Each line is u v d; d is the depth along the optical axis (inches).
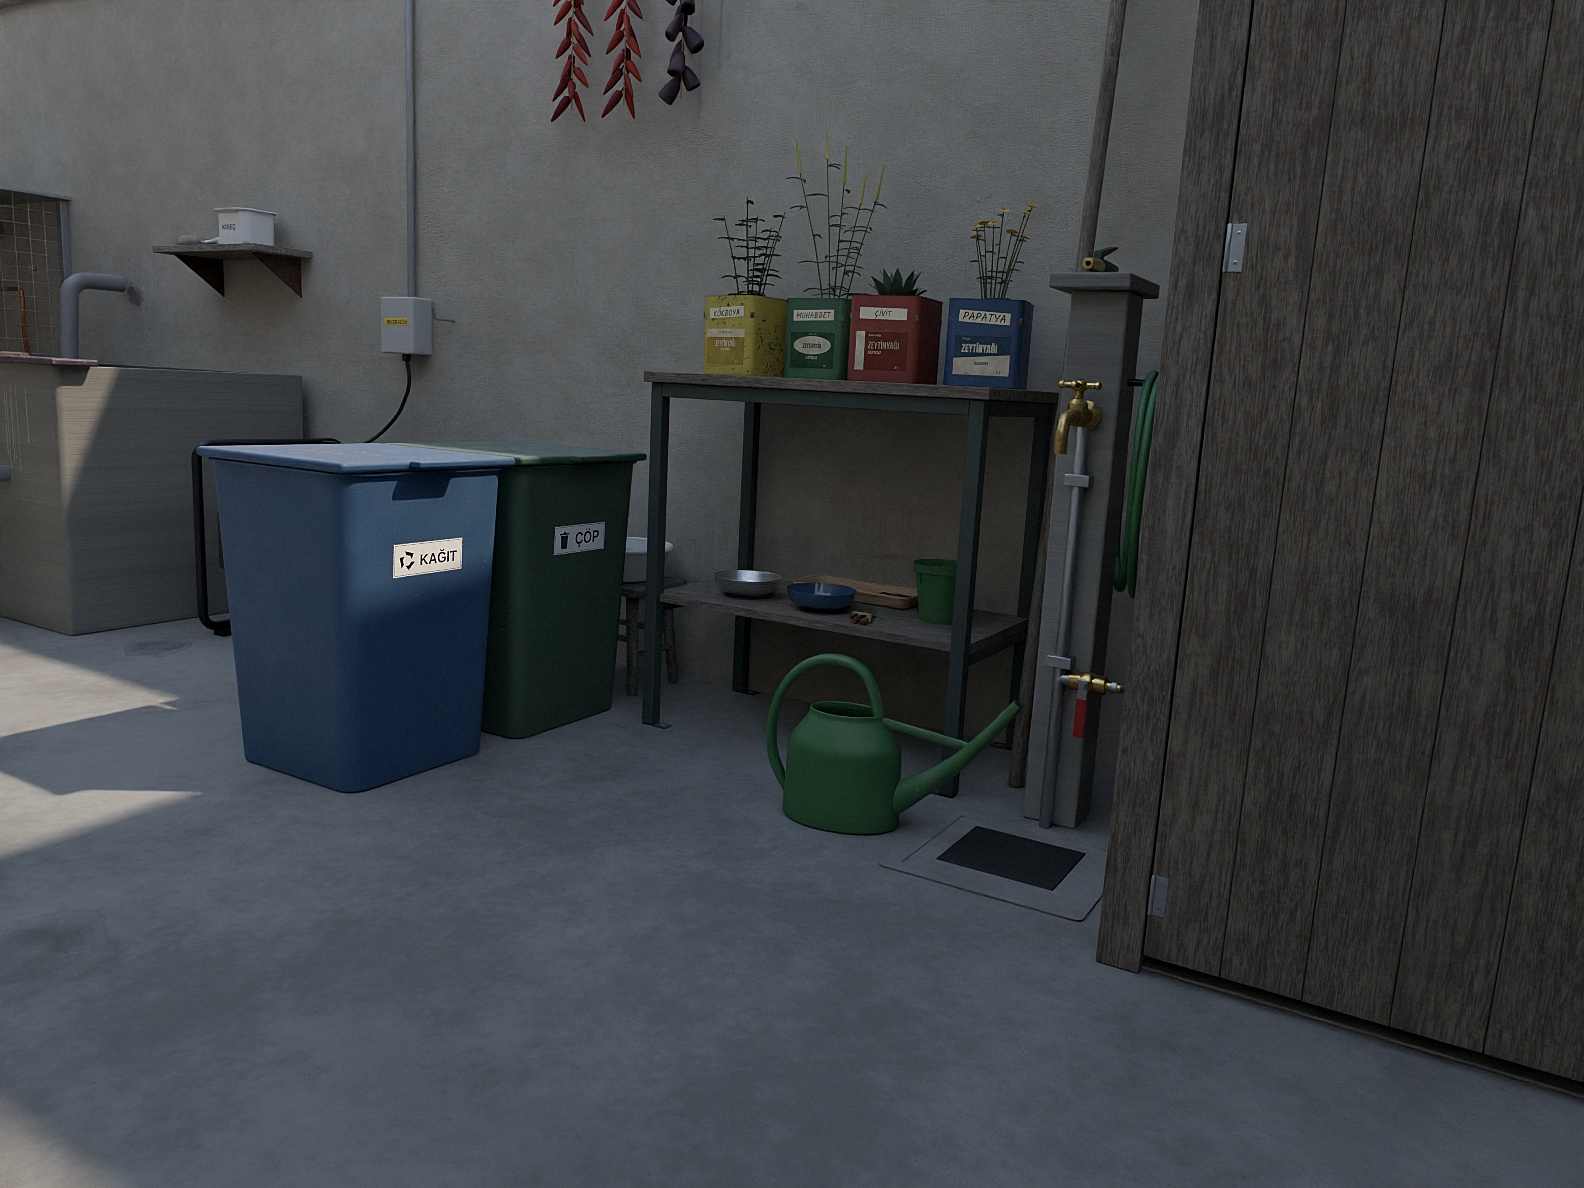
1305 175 51.61
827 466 105.80
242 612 82.57
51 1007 52.31
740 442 110.38
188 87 146.57
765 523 110.11
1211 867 57.82
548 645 94.84
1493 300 48.57
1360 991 54.93
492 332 125.09
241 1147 43.69
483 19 119.99
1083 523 77.44
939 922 65.46
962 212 96.00
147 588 126.55
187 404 127.61
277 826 74.03
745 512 109.07
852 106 99.86
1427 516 50.88
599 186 115.06
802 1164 44.41
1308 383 52.65
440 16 123.00
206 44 143.62
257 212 136.10
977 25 93.30
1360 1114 49.49
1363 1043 55.13
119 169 156.54
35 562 121.90
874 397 84.67
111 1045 49.69
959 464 99.08
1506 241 48.07
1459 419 49.77
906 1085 49.84
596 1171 43.40
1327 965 55.56
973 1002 56.98
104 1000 53.11
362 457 78.90
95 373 118.68
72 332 152.62
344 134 132.97
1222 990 59.22
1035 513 94.36
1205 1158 46.03
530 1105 47.12
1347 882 54.59
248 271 145.19
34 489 120.05
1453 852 52.09
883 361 88.79
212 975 55.75
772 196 105.08
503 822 76.66
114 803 76.39
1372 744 53.25
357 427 138.43
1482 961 52.07
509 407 125.24
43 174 166.28
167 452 126.40
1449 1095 51.24
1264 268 52.97
